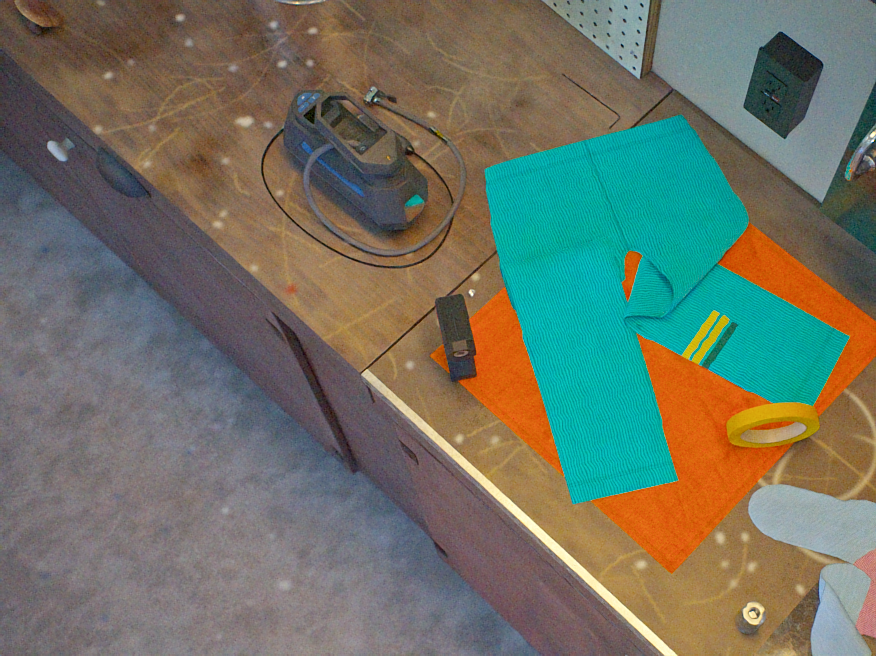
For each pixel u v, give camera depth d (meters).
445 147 1.626
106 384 2.457
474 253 1.568
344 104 1.646
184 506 2.367
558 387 1.496
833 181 1.337
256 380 2.384
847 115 1.445
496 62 1.679
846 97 1.423
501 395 1.493
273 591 2.310
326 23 1.693
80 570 2.317
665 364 1.515
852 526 1.442
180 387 2.459
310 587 2.314
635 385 1.499
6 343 2.484
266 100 1.644
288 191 1.593
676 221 1.583
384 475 2.184
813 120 1.499
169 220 1.724
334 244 1.566
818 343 1.528
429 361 1.509
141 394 2.451
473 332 1.524
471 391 1.494
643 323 1.531
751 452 1.475
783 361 1.518
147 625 2.281
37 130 2.007
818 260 1.578
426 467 1.674
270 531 2.353
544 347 1.515
